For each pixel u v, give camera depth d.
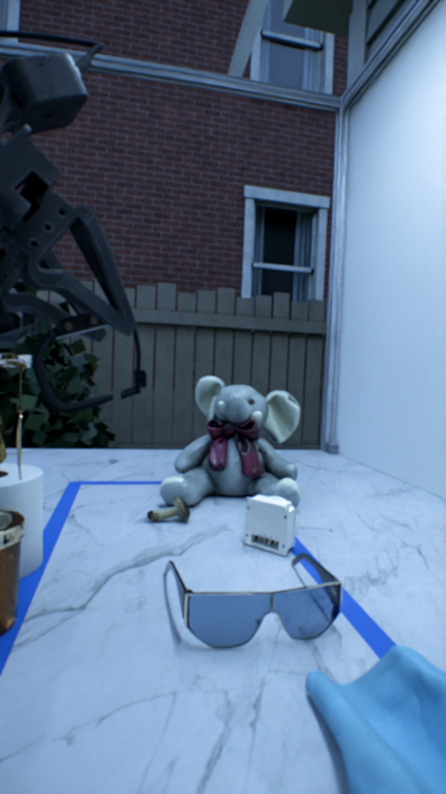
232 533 0.557
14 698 0.259
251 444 0.717
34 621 0.343
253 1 0.839
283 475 0.702
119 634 0.332
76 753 0.223
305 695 0.274
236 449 0.714
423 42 0.828
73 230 0.243
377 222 0.998
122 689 0.273
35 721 0.243
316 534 0.564
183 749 0.229
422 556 0.503
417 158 0.849
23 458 0.951
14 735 0.232
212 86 1.079
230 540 0.533
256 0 0.837
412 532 0.582
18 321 0.370
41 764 0.215
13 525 0.322
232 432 0.733
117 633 0.333
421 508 0.694
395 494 0.775
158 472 0.876
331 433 1.192
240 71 1.051
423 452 0.815
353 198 1.117
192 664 0.301
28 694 0.263
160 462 0.973
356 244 1.097
